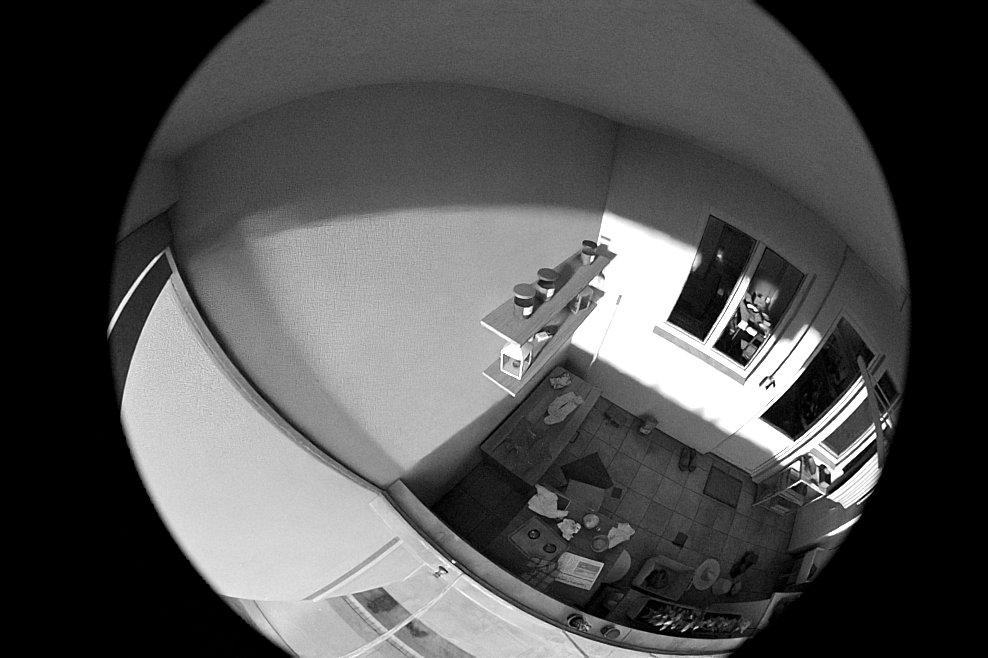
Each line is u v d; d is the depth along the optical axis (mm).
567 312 1724
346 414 703
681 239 1429
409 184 556
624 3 62
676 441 2228
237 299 314
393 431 948
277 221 337
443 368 1048
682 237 1417
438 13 101
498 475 2049
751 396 1450
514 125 701
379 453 926
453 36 164
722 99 179
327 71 167
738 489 1606
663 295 1724
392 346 767
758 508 1317
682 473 1936
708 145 756
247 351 365
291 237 380
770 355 1225
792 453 1166
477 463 2112
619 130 1289
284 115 226
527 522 1191
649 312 1875
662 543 1409
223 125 116
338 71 185
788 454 1227
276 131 234
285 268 396
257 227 303
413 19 104
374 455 902
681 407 2042
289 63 89
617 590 1004
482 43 196
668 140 1123
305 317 483
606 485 1954
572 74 333
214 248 230
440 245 743
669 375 1998
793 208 731
